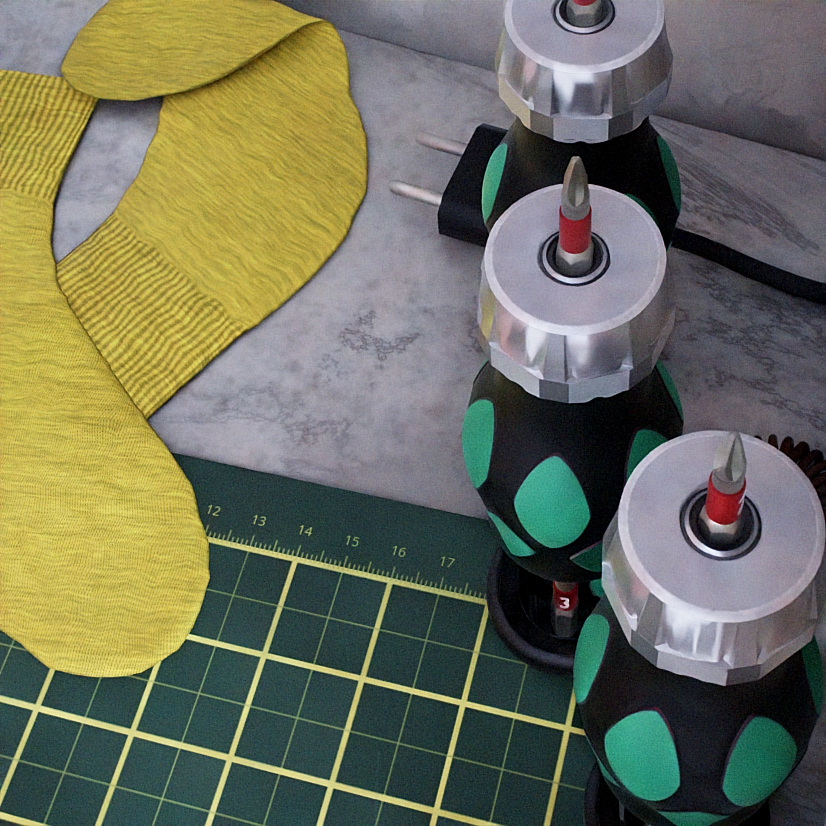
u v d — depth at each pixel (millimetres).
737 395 406
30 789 360
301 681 369
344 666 371
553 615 359
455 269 437
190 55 482
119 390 419
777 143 474
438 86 477
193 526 393
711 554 244
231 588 385
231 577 386
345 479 402
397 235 446
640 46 309
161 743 364
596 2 313
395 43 514
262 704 367
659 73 317
